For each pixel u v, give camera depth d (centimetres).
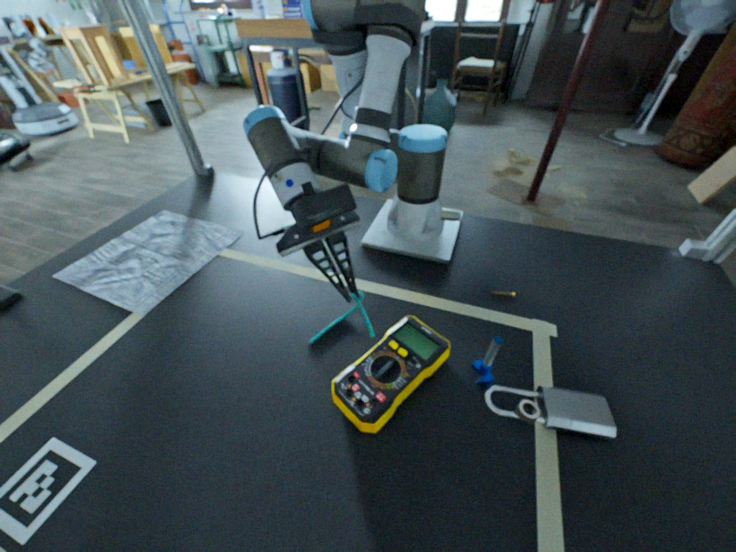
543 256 63.1
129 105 380.5
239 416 41.2
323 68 451.4
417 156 55.0
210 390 44.0
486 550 30.8
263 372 45.9
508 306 53.7
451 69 401.5
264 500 34.4
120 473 36.7
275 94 295.1
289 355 47.9
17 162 299.0
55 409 42.7
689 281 56.8
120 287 59.7
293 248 42.1
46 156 308.1
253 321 53.0
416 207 61.8
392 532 32.0
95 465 37.4
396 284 58.5
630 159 264.0
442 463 36.5
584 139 299.4
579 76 164.6
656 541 30.9
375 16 39.4
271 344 49.4
